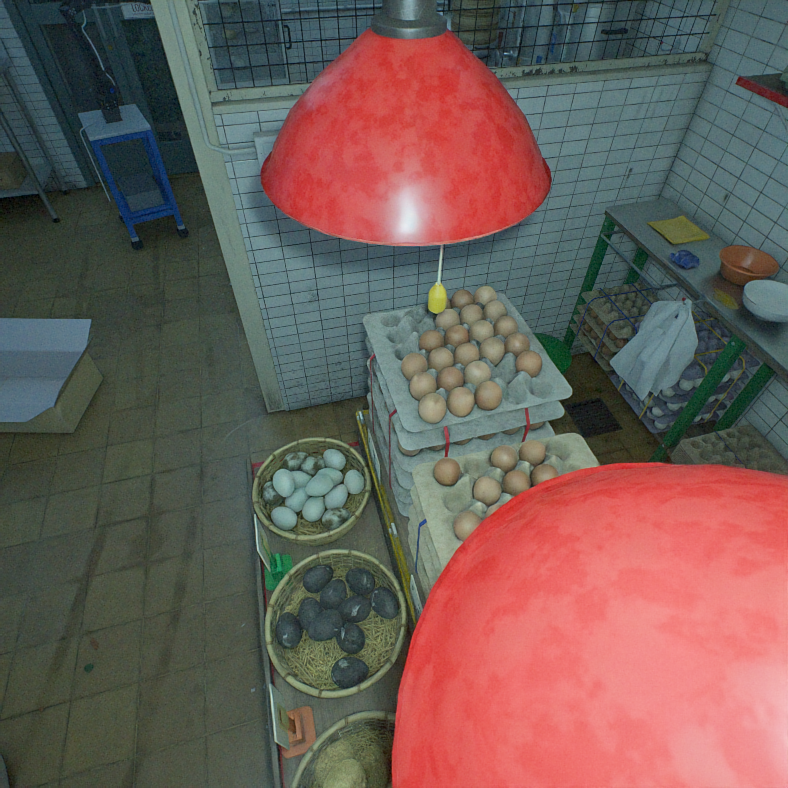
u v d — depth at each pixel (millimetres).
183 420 2298
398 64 424
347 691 855
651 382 1673
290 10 3335
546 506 252
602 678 159
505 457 794
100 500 2020
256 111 1411
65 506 2001
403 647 979
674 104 1735
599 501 225
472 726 183
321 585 988
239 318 2785
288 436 2241
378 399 1001
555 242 2037
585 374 2514
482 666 194
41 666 1616
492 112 444
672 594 164
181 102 1357
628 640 161
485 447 925
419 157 422
